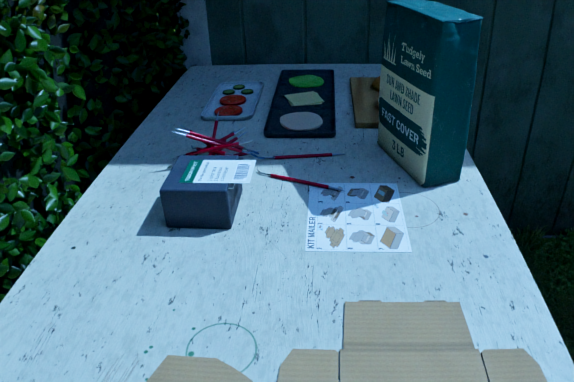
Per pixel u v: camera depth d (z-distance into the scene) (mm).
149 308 612
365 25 1482
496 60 1504
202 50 1542
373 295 623
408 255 690
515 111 1592
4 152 677
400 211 788
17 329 577
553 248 1762
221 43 1545
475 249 695
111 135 1141
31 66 759
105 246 730
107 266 687
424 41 750
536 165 1696
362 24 1481
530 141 1647
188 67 1576
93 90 1058
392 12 839
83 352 547
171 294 635
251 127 1103
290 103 1210
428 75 754
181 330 579
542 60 1490
